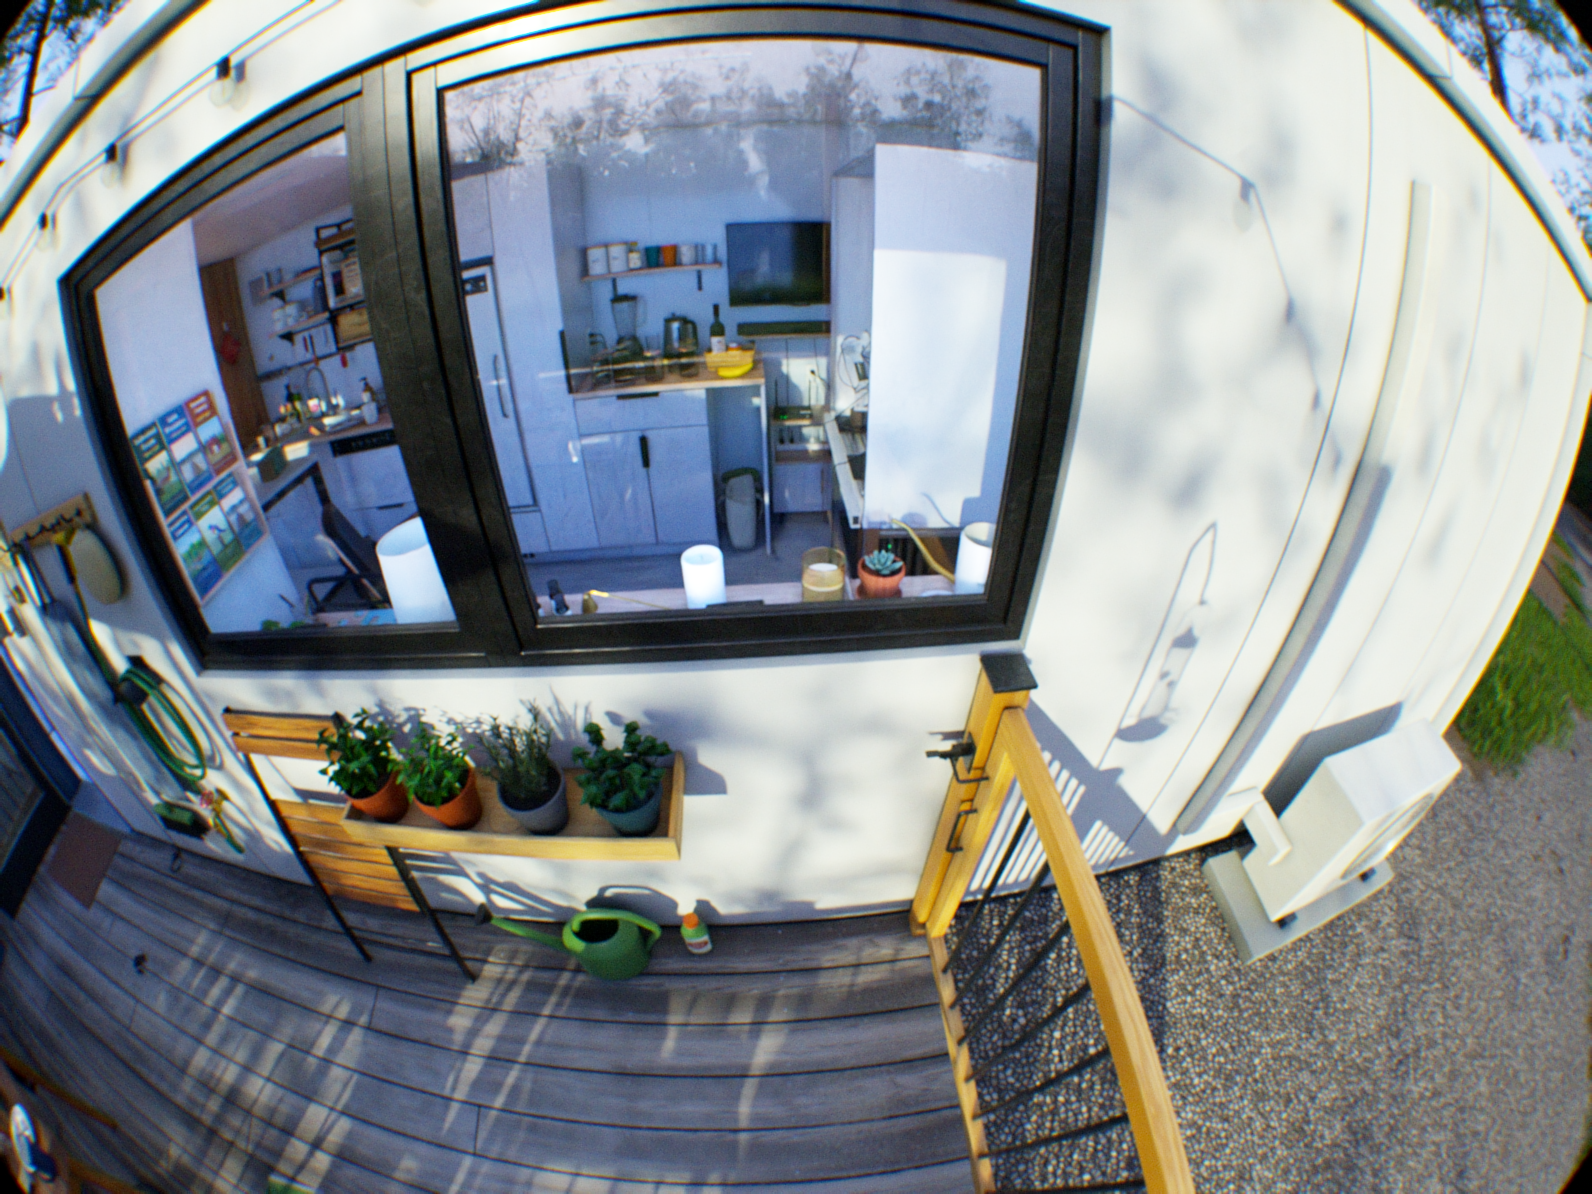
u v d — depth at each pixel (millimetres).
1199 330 671
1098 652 1018
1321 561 939
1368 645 1133
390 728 1011
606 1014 1297
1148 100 483
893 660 984
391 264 573
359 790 901
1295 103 436
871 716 1060
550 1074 1136
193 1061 775
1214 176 535
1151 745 1218
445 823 922
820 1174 963
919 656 990
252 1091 807
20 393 403
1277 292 626
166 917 1151
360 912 1429
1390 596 1033
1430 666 1278
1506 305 532
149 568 755
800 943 1493
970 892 1545
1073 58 488
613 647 963
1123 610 963
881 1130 1052
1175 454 788
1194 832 1429
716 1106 1110
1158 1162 355
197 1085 714
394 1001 1215
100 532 655
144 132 285
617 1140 1012
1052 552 880
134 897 1145
